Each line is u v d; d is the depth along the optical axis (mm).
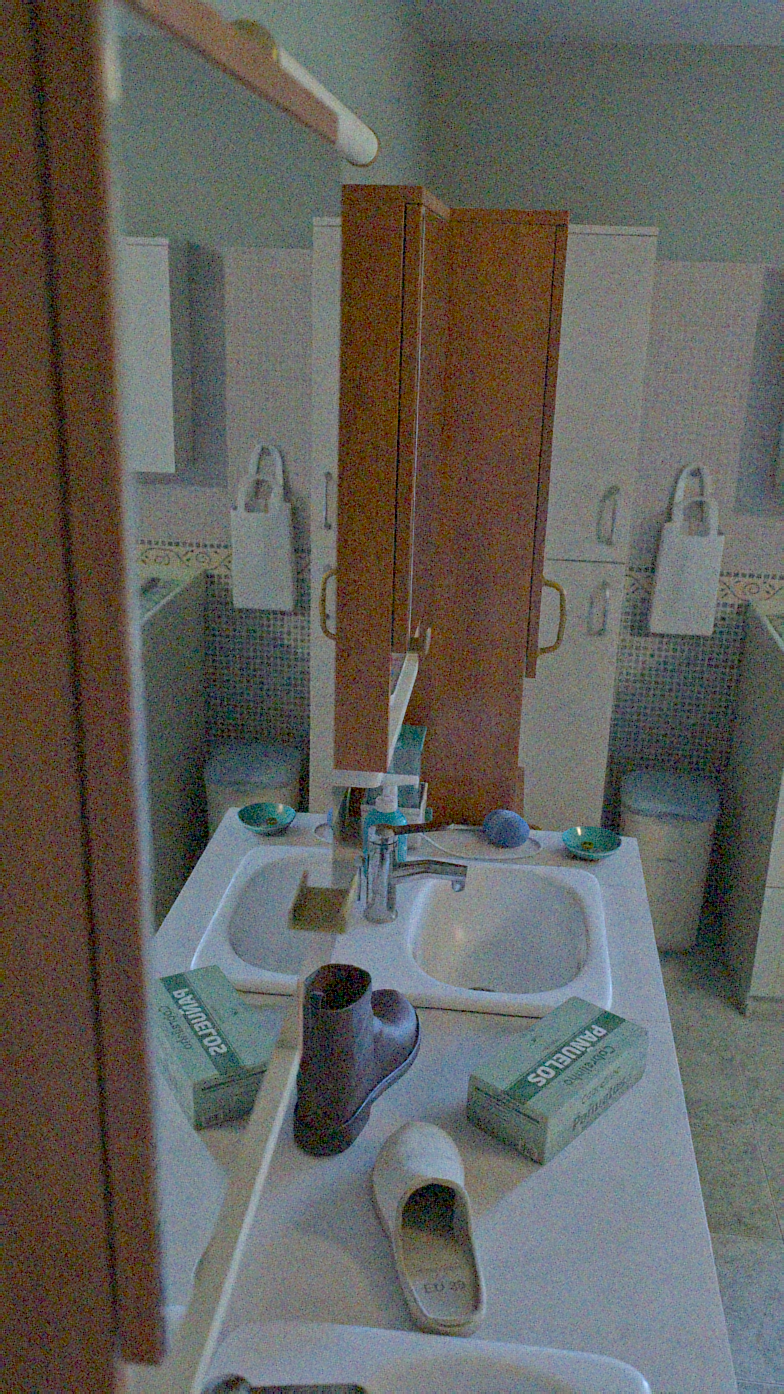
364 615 1460
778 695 2929
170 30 405
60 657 400
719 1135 2655
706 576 3236
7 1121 468
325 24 1587
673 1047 1540
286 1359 1059
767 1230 2392
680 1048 2954
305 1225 1232
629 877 1978
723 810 3551
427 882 1906
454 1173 1214
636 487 3277
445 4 2586
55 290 369
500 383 1911
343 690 1495
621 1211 1265
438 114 3032
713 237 3057
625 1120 1403
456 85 3006
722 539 3188
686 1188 1300
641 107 2977
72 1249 486
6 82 343
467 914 1953
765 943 2991
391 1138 1294
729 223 3043
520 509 1974
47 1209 481
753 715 3209
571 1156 1342
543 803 3169
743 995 3105
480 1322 1113
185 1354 679
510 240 1839
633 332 2757
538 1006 1588
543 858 2033
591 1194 1287
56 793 418
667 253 3081
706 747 3502
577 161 3033
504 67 2981
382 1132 1370
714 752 3505
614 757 3543
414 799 2020
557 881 1921
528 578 2011
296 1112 1343
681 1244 1224
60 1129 466
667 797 3263
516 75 2984
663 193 3036
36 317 364
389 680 1485
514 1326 1121
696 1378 1074
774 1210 2445
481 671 2074
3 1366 512
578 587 2968
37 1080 460
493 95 3004
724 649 3400
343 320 1348
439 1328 1096
